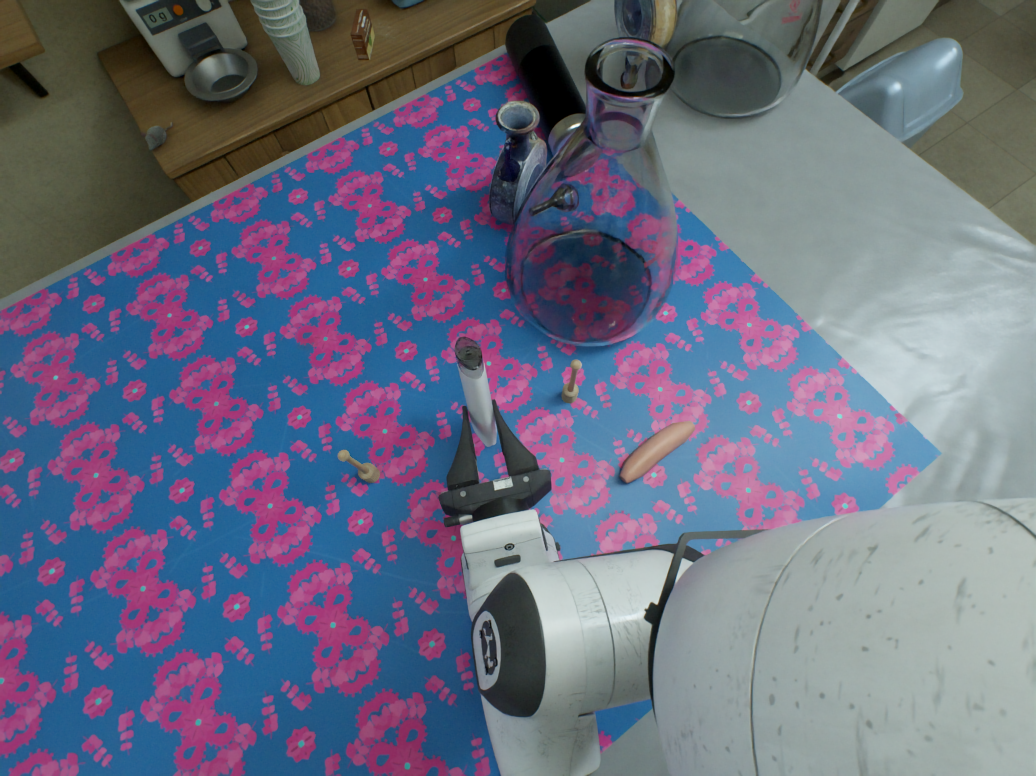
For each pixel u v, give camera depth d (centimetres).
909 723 8.6
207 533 61.5
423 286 73.4
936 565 9.9
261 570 59.9
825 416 65.7
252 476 63.9
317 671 56.1
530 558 42.3
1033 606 8.1
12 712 55.0
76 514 62.5
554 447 64.7
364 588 59.1
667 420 65.8
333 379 68.4
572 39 91.5
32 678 56.2
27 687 55.9
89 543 61.2
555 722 32.4
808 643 10.9
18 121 112.2
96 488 63.6
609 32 92.1
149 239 76.9
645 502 62.1
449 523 50.1
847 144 82.1
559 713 31.7
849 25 173.8
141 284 74.1
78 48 108.5
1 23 87.4
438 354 69.5
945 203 77.8
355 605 58.4
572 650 31.3
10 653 57.1
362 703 54.9
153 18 94.8
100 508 62.7
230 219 78.0
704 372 68.1
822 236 75.9
